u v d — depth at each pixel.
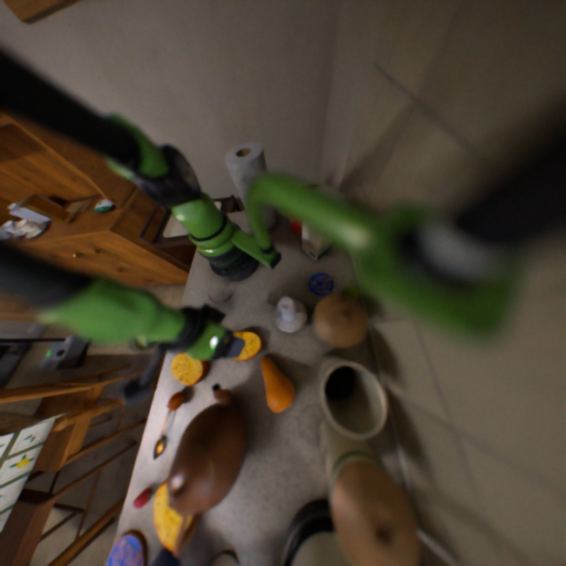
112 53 0.481
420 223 0.065
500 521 0.121
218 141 0.716
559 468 0.091
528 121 0.096
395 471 0.242
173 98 0.579
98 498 0.969
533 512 0.103
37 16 0.419
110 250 0.943
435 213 0.067
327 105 0.594
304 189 0.089
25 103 0.089
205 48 0.476
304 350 0.342
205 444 0.214
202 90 0.561
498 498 0.122
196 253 0.530
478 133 0.122
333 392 0.287
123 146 0.144
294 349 0.346
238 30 0.448
